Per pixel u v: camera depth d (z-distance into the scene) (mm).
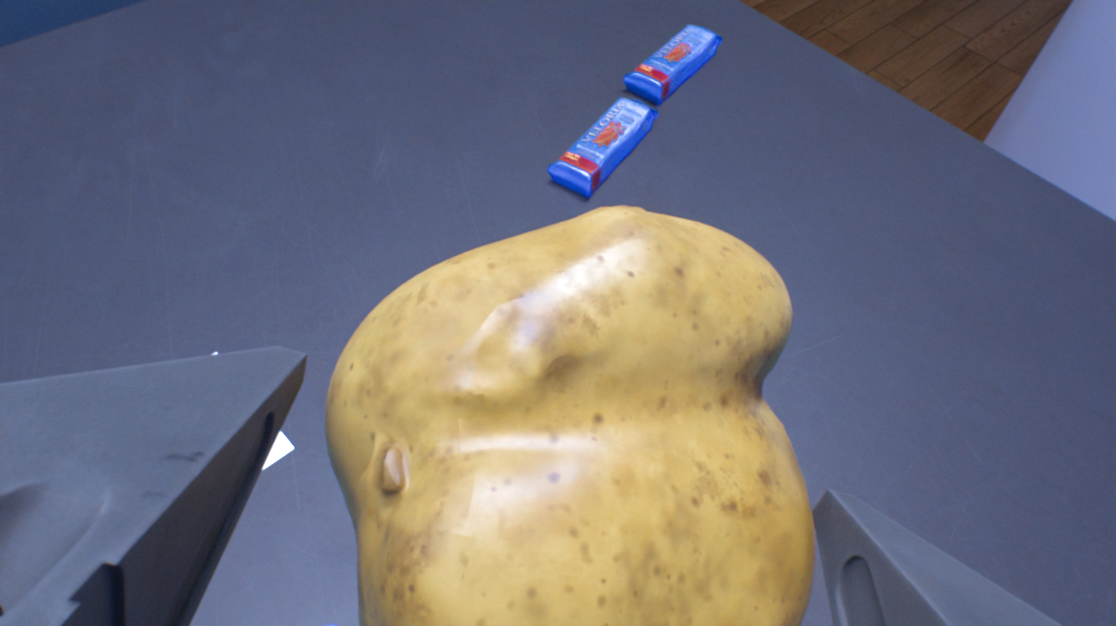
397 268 544
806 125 683
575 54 724
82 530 56
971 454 485
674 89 695
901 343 537
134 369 81
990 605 88
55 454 62
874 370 521
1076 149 1631
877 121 695
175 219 557
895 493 464
